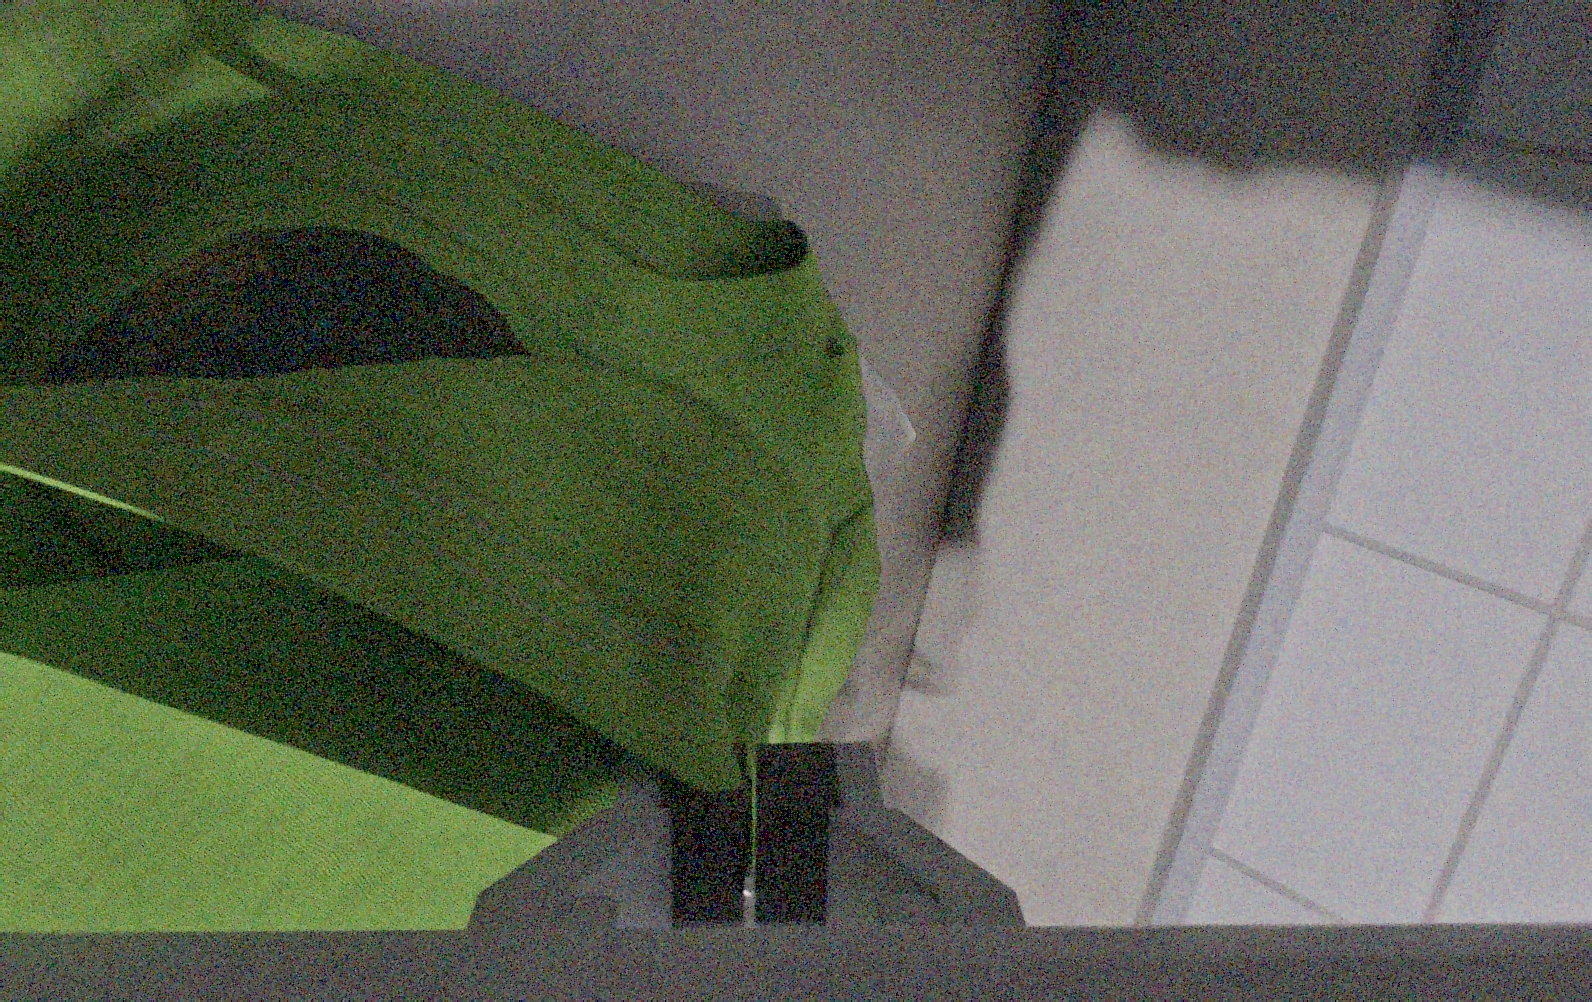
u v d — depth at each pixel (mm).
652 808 133
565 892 118
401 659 145
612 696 138
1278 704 358
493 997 92
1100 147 356
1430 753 334
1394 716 339
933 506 397
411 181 180
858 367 263
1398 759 339
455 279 176
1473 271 314
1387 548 334
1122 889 380
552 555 144
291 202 167
